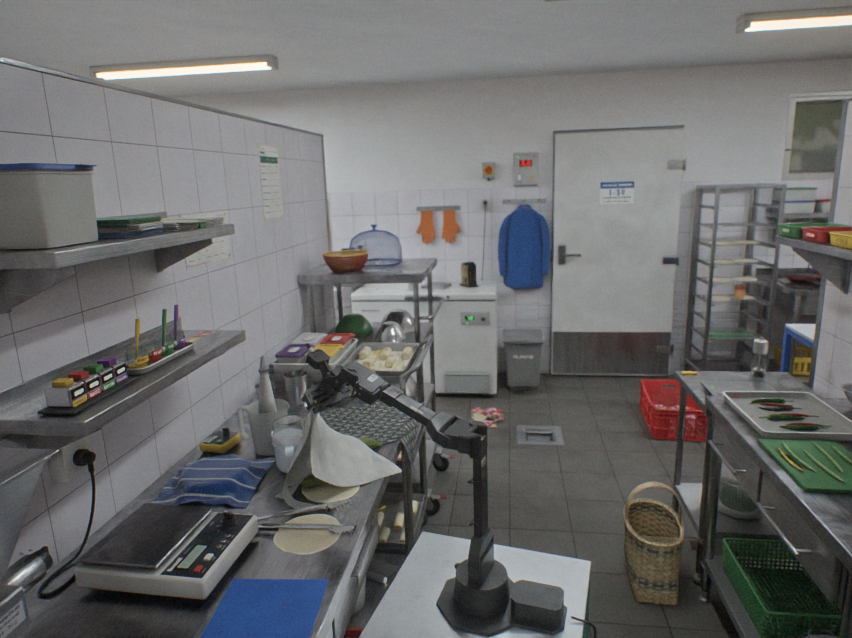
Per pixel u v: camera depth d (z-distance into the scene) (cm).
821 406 203.8
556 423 410.6
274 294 252.8
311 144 300.2
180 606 115.2
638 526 260.9
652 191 463.5
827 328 247.3
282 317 261.8
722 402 213.8
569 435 390.8
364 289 473.6
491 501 313.6
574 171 468.1
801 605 203.8
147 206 163.9
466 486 329.9
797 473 159.7
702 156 460.1
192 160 187.2
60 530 132.1
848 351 232.0
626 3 275.4
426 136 485.5
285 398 226.7
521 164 475.3
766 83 442.5
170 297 175.1
